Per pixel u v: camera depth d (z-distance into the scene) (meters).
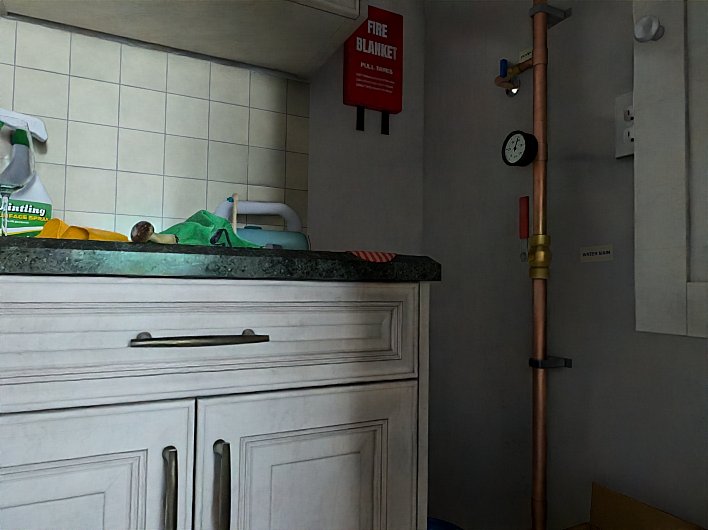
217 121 1.194
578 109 0.978
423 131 1.479
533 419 0.964
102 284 0.569
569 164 0.994
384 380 0.749
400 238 1.432
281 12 0.985
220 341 0.576
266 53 1.162
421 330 0.764
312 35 1.074
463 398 1.272
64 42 1.052
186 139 1.160
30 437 0.535
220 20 1.019
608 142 0.915
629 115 0.859
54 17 1.017
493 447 1.166
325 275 0.658
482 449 1.200
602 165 0.925
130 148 1.105
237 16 1.002
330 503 0.688
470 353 1.252
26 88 1.019
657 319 0.654
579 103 0.976
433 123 1.433
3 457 0.521
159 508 0.590
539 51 0.982
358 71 1.338
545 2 0.988
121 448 0.571
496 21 1.203
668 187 0.646
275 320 0.667
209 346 0.575
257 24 1.032
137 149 1.112
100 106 1.080
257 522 0.649
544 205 0.971
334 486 0.691
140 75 1.119
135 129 1.111
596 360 0.924
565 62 1.011
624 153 0.867
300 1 0.948
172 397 0.597
